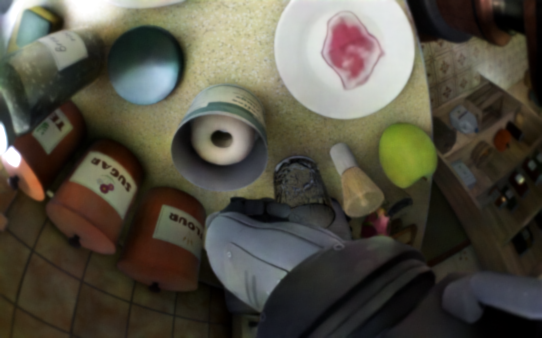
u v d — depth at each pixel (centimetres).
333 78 22.2
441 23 29.9
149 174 32.2
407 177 22.7
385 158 25.5
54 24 10.3
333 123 27.4
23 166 11.9
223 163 24.4
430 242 91.8
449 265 75.5
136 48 17.0
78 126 21.8
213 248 10.2
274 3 16.4
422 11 30.8
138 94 21.0
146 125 25.7
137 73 19.1
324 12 16.5
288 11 15.7
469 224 72.0
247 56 20.7
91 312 20.2
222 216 10.8
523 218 48.3
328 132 28.4
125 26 15.7
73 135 20.9
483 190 62.2
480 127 96.7
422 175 21.8
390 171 25.0
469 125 92.2
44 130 15.2
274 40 18.0
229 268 8.8
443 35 32.6
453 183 82.5
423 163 21.0
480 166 84.4
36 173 13.7
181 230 30.2
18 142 11.1
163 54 18.1
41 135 14.6
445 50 84.6
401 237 49.8
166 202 31.8
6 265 9.4
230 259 8.7
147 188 34.7
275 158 31.4
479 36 21.4
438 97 111.2
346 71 21.4
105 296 24.6
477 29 19.7
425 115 26.0
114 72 18.3
